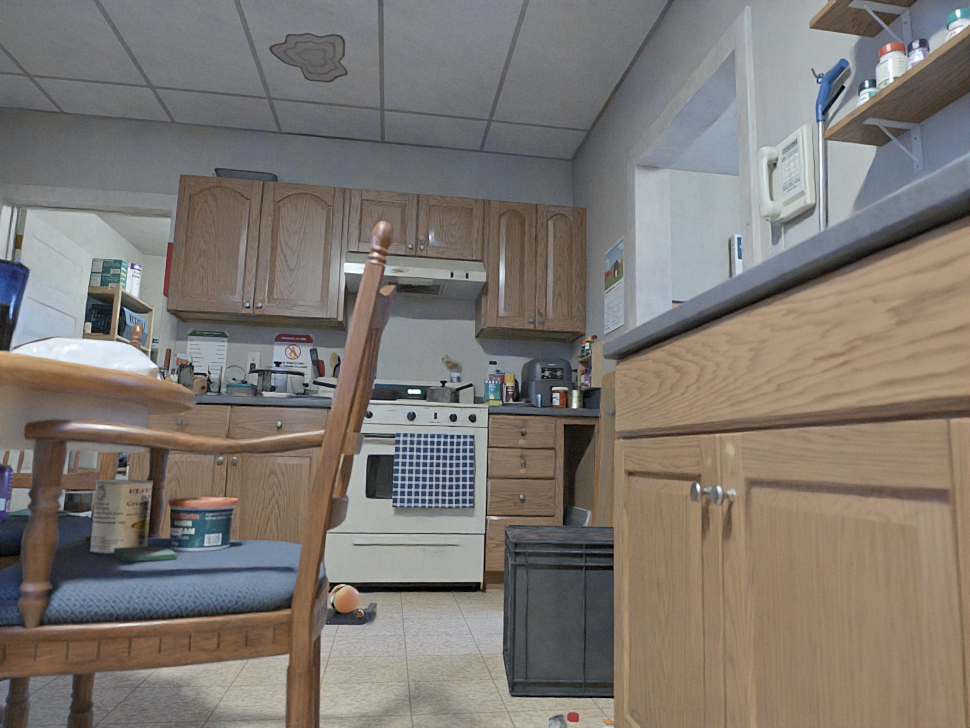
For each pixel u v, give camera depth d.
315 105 3.600
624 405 1.323
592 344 3.460
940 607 0.554
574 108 3.565
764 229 1.958
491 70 3.237
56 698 1.678
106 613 0.791
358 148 3.982
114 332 4.674
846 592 0.663
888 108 1.324
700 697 0.964
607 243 3.428
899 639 0.591
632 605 1.233
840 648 0.667
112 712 1.602
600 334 3.477
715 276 3.968
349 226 3.602
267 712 1.635
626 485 1.305
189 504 1.046
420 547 3.087
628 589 1.276
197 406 3.049
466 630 2.466
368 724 1.580
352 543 3.026
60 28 2.963
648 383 1.205
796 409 0.760
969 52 1.135
